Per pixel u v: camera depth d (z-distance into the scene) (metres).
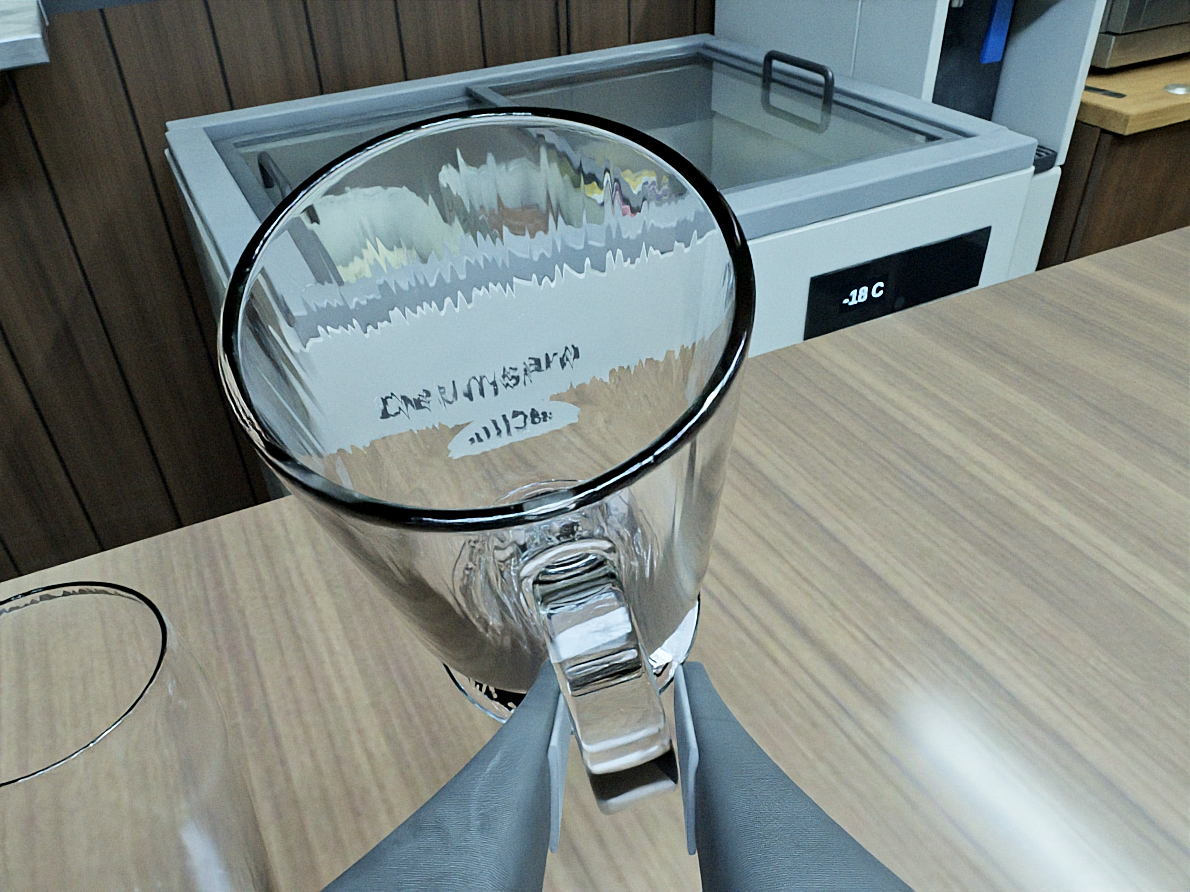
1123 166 1.261
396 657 0.362
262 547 0.418
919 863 0.285
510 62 1.331
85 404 1.297
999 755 0.315
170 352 1.317
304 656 0.364
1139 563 0.388
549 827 0.113
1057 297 0.586
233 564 0.409
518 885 0.085
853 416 0.486
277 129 1.105
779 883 0.080
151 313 1.276
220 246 0.774
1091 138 1.240
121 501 1.399
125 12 1.079
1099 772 0.308
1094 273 0.613
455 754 0.324
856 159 0.908
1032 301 0.583
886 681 0.343
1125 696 0.333
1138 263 0.623
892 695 0.338
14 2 1.012
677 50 1.311
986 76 1.286
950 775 0.310
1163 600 0.371
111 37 1.085
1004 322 0.562
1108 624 0.361
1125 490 0.428
